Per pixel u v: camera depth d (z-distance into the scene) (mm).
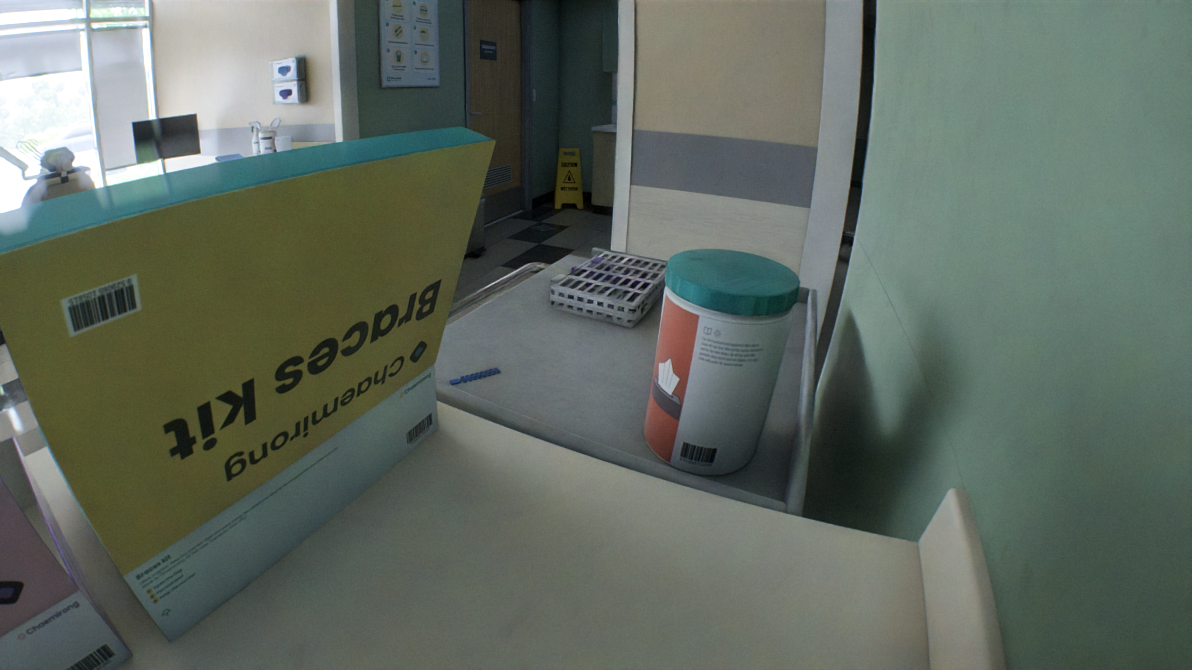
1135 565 51
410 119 3252
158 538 171
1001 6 192
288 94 2805
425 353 326
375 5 2778
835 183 1455
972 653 108
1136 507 61
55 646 130
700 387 351
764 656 171
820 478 562
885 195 515
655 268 768
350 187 190
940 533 183
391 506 290
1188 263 58
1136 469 66
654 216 1885
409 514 284
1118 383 87
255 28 2932
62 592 136
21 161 2574
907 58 425
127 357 130
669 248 1886
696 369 350
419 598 224
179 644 178
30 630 122
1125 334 87
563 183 4959
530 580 235
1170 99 63
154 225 123
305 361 215
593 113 4996
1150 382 70
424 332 310
